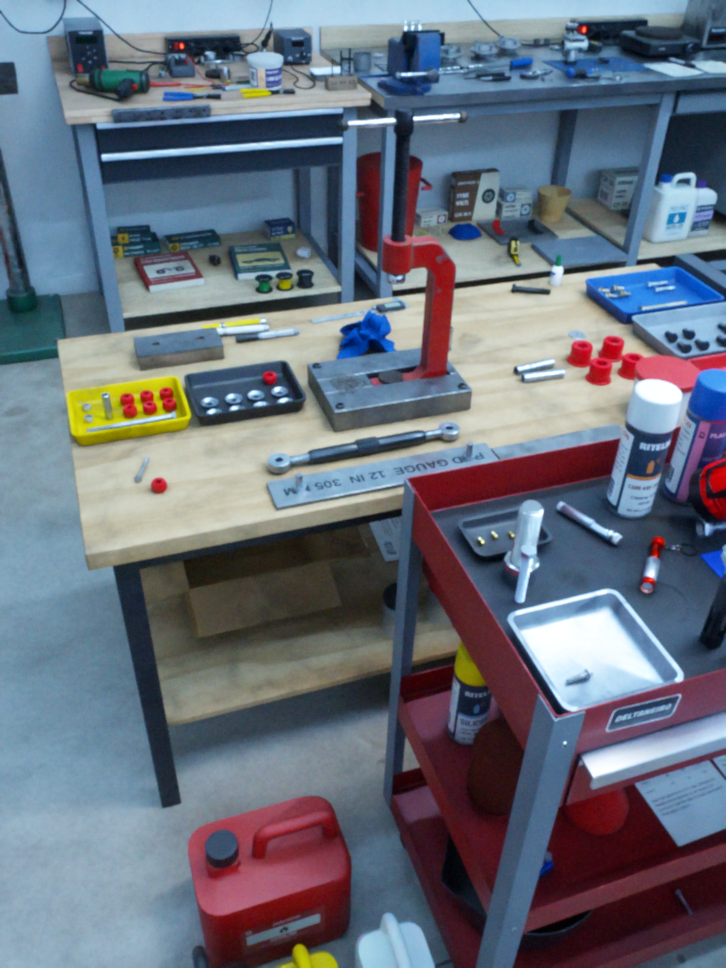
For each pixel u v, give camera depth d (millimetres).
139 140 2775
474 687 1339
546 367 1771
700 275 2179
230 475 1465
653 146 3346
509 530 1222
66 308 3552
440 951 1574
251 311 3573
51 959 1546
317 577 1831
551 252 3574
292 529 1407
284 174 3659
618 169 4052
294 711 1986
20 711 1967
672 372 1599
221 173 2941
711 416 1185
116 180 2824
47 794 1804
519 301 2024
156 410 1599
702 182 3674
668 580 1153
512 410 1649
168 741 1664
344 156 3024
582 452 1291
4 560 2359
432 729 1450
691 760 1047
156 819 1765
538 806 988
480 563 1171
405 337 1870
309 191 3669
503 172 3984
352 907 1633
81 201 3456
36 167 3330
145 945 1569
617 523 1245
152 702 1585
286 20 3312
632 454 1192
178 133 2801
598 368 1712
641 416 1156
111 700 1998
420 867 1515
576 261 3514
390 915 1358
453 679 1376
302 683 1776
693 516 1261
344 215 3153
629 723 946
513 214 3918
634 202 3509
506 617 1092
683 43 3406
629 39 3481
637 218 3518
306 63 3180
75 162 3364
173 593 1784
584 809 1299
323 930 1541
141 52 3195
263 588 1800
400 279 1515
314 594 1808
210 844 1433
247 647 1849
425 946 1373
